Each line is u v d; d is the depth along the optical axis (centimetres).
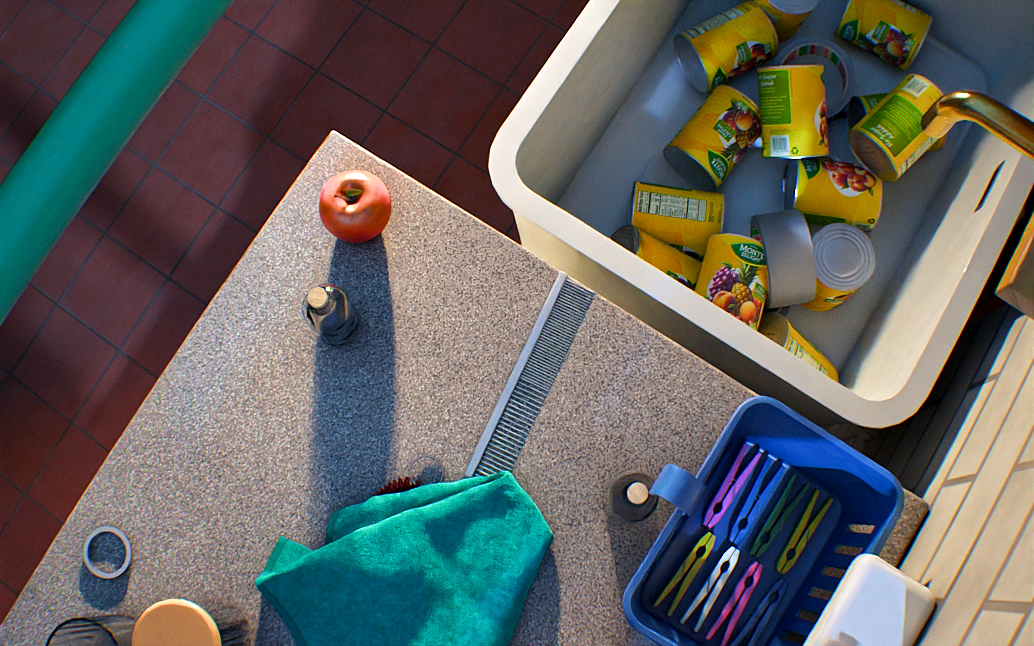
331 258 95.4
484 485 88.7
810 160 123.2
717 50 125.4
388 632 87.0
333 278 95.0
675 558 89.1
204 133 195.5
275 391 92.9
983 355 101.7
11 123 196.9
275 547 89.6
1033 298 43.7
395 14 200.0
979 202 105.4
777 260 112.1
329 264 95.3
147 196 193.0
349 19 199.9
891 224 128.2
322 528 90.3
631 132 131.1
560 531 90.0
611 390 92.5
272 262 95.4
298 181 97.0
